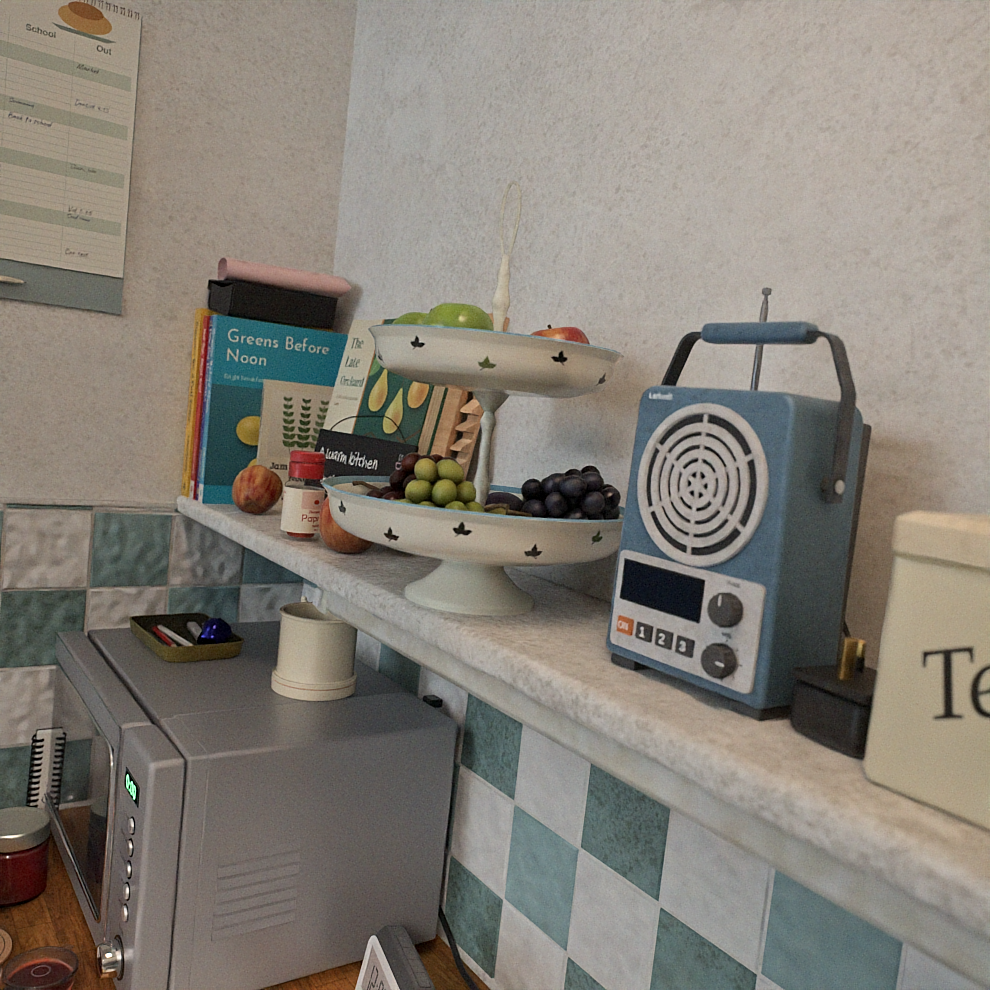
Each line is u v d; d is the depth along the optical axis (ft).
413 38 3.813
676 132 2.543
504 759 3.050
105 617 3.960
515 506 2.575
